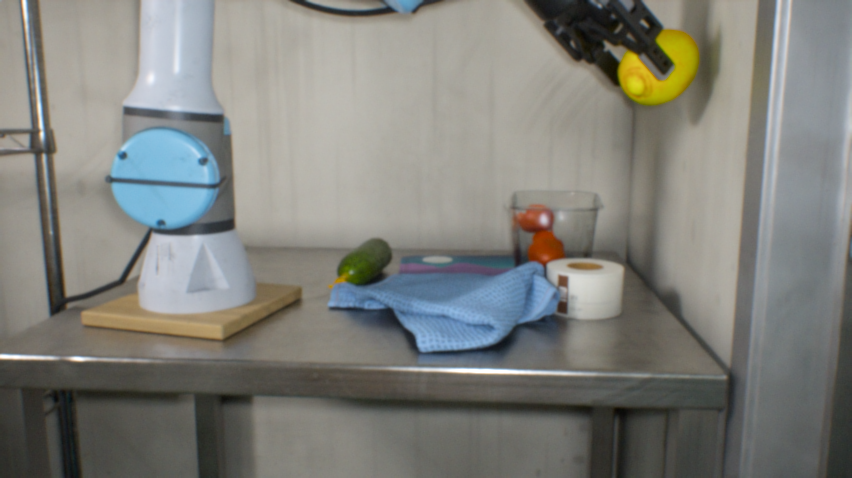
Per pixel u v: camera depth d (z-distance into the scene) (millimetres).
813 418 603
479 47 1134
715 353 715
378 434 1261
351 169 1184
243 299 798
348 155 1180
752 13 627
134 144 621
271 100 1174
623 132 1139
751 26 629
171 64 636
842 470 597
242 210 1210
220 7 1155
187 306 761
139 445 1302
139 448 1303
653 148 991
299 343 713
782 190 573
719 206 709
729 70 684
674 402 637
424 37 1138
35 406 723
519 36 1126
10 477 716
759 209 584
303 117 1175
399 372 652
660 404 638
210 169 637
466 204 1179
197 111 641
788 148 567
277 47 1159
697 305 777
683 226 836
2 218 1247
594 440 1167
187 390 672
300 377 661
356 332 747
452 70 1143
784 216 576
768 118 569
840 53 552
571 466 1244
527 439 1241
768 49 570
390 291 800
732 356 643
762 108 581
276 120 1179
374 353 684
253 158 1193
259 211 1208
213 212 775
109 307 786
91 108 1200
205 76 658
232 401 1272
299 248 1193
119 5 1167
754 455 612
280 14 1149
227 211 792
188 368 668
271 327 765
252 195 1205
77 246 1245
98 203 1228
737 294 632
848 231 564
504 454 1249
